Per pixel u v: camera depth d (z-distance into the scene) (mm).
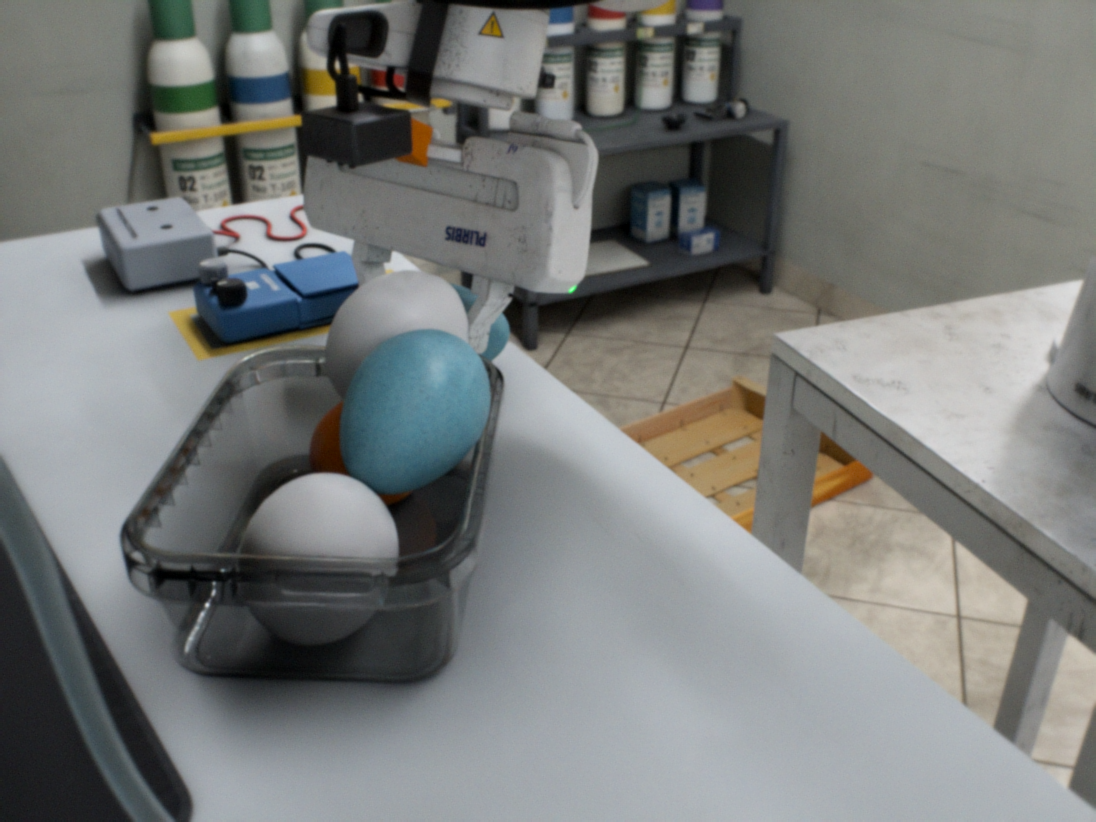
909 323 857
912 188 2656
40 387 664
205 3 2438
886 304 2828
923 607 1898
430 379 440
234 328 711
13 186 2400
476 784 392
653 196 3063
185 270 800
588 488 566
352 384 451
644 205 3081
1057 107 2255
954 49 2447
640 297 3121
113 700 423
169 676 441
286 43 2564
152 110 2479
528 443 606
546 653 454
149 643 458
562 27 2734
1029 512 624
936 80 2513
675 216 3147
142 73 2434
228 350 710
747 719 421
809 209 2998
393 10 577
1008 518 630
